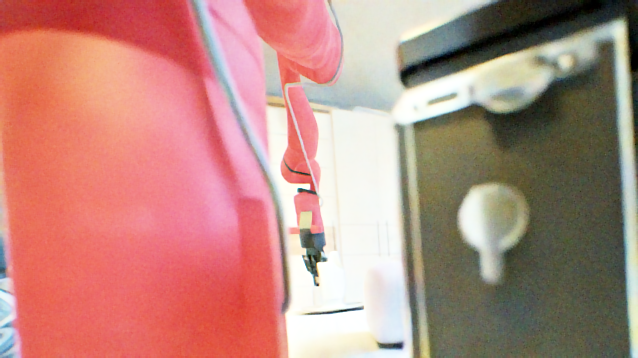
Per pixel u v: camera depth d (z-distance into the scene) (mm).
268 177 122
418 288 102
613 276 82
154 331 97
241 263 120
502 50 93
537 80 83
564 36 87
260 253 123
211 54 107
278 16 252
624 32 82
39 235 89
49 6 89
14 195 90
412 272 103
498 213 84
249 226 121
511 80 85
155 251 98
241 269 120
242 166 123
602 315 83
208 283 108
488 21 91
